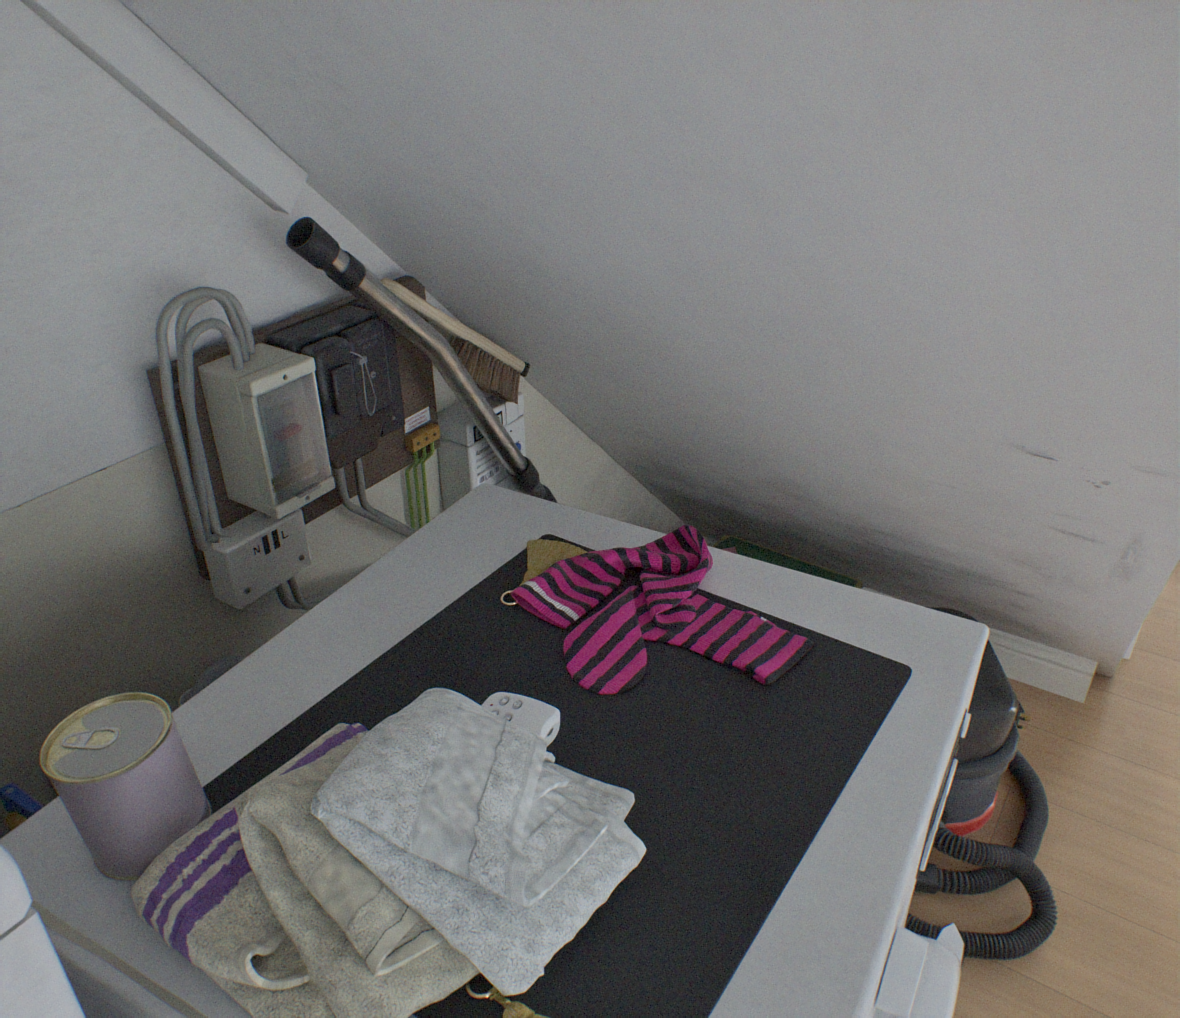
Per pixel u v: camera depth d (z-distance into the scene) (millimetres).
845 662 790
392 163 941
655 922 582
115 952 572
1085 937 1536
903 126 587
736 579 900
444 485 1439
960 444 1069
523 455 1498
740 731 722
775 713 738
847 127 609
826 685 766
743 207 754
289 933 539
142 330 970
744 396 1203
